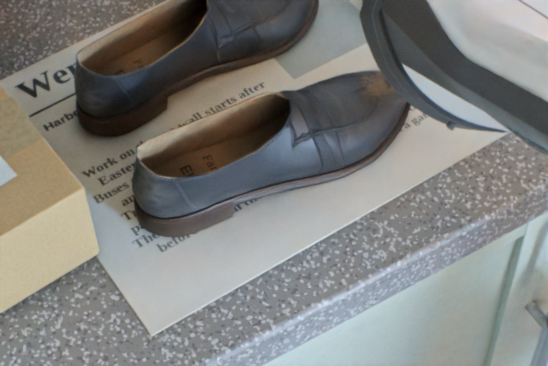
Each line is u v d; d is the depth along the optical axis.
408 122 0.822
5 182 0.712
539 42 0.408
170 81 0.821
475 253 0.866
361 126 0.786
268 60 0.861
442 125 0.820
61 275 0.754
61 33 0.888
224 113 0.770
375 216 0.777
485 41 0.428
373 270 0.753
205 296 0.744
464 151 0.806
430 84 0.474
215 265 0.757
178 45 0.854
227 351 0.722
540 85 0.386
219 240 0.768
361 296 0.757
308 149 0.766
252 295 0.745
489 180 0.792
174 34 0.860
